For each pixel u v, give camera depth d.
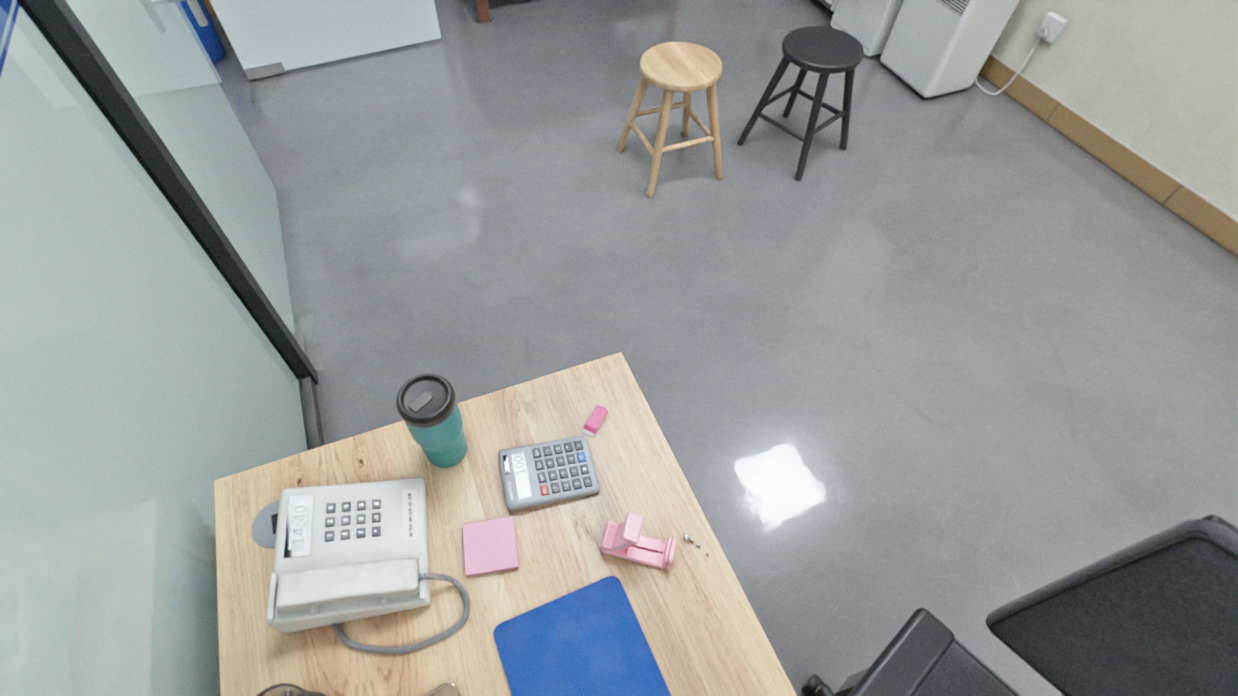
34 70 0.954
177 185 1.285
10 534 0.627
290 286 2.175
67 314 0.832
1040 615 0.910
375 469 0.992
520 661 0.827
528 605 0.872
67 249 0.882
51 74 0.977
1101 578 0.812
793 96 2.631
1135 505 1.712
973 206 2.419
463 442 0.978
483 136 2.674
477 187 2.480
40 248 0.822
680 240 2.307
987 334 2.054
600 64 3.008
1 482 0.636
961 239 2.313
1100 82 2.497
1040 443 1.821
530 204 2.421
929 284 2.182
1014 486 1.742
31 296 0.772
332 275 2.205
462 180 2.505
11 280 0.747
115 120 1.149
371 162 2.573
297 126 2.718
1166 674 0.807
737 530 1.669
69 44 1.037
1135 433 1.841
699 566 0.904
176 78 1.637
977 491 1.734
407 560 0.848
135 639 0.763
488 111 2.781
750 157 2.592
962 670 1.062
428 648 0.839
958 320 2.088
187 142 1.558
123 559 0.787
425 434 0.883
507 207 2.411
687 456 1.797
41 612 0.635
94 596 0.716
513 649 0.835
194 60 1.820
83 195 0.950
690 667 0.826
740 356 2.002
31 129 0.893
